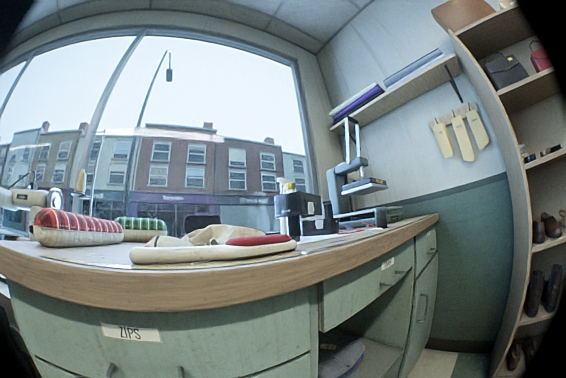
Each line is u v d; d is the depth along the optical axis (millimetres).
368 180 766
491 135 374
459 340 366
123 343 93
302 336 198
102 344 77
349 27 1157
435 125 661
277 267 181
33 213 173
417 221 454
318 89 1462
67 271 70
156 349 111
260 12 1089
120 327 98
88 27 403
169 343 121
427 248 544
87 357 55
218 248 197
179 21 876
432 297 545
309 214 417
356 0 870
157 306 114
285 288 180
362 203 1219
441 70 501
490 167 404
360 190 824
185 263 174
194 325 142
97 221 246
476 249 459
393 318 457
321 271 209
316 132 1287
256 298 162
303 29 1304
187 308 127
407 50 741
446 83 566
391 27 784
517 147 164
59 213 125
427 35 555
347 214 801
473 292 411
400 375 340
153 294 115
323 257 214
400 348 385
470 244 499
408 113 855
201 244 345
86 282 81
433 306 564
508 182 300
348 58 1248
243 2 961
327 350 480
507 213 303
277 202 423
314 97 1393
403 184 926
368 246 269
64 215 137
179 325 134
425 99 726
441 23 344
